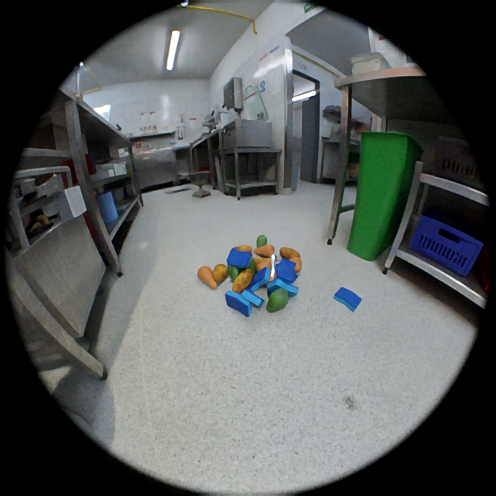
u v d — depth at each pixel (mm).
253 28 1256
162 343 439
